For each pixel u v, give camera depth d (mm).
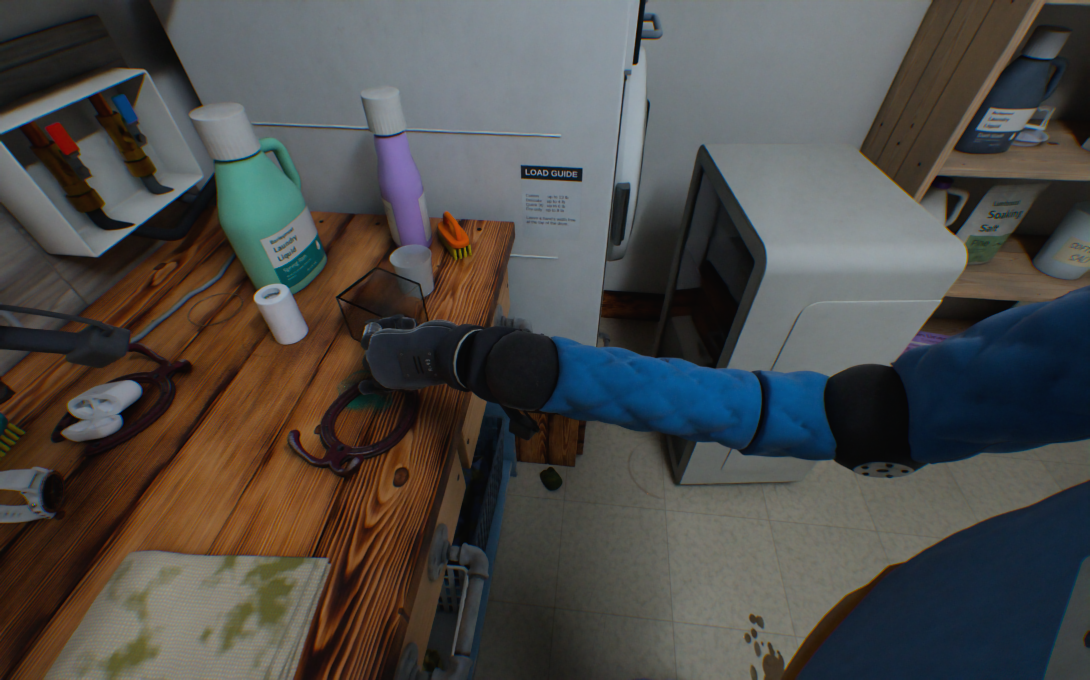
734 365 1068
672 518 1424
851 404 377
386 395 608
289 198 693
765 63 1327
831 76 1332
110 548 474
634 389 400
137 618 417
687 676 1148
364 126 832
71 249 662
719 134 1474
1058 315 273
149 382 620
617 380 398
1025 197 1336
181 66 875
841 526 1406
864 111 1385
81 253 666
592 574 1313
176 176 836
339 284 766
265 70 783
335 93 797
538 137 813
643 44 1326
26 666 406
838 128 1425
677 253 1441
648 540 1378
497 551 1357
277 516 496
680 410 401
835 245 886
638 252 1812
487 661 1170
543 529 1402
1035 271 1449
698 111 1434
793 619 1234
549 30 699
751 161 1130
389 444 550
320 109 819
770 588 1286
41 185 658
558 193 883
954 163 1160
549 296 1061
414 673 482
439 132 825
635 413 403
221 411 590
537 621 1232
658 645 1193
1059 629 164
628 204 967
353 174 900
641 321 2030
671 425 405
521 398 406
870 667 244
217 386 619
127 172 773
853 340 1011
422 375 484
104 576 456
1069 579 187
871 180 1063
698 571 1318
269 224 667
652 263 1840
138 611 419
